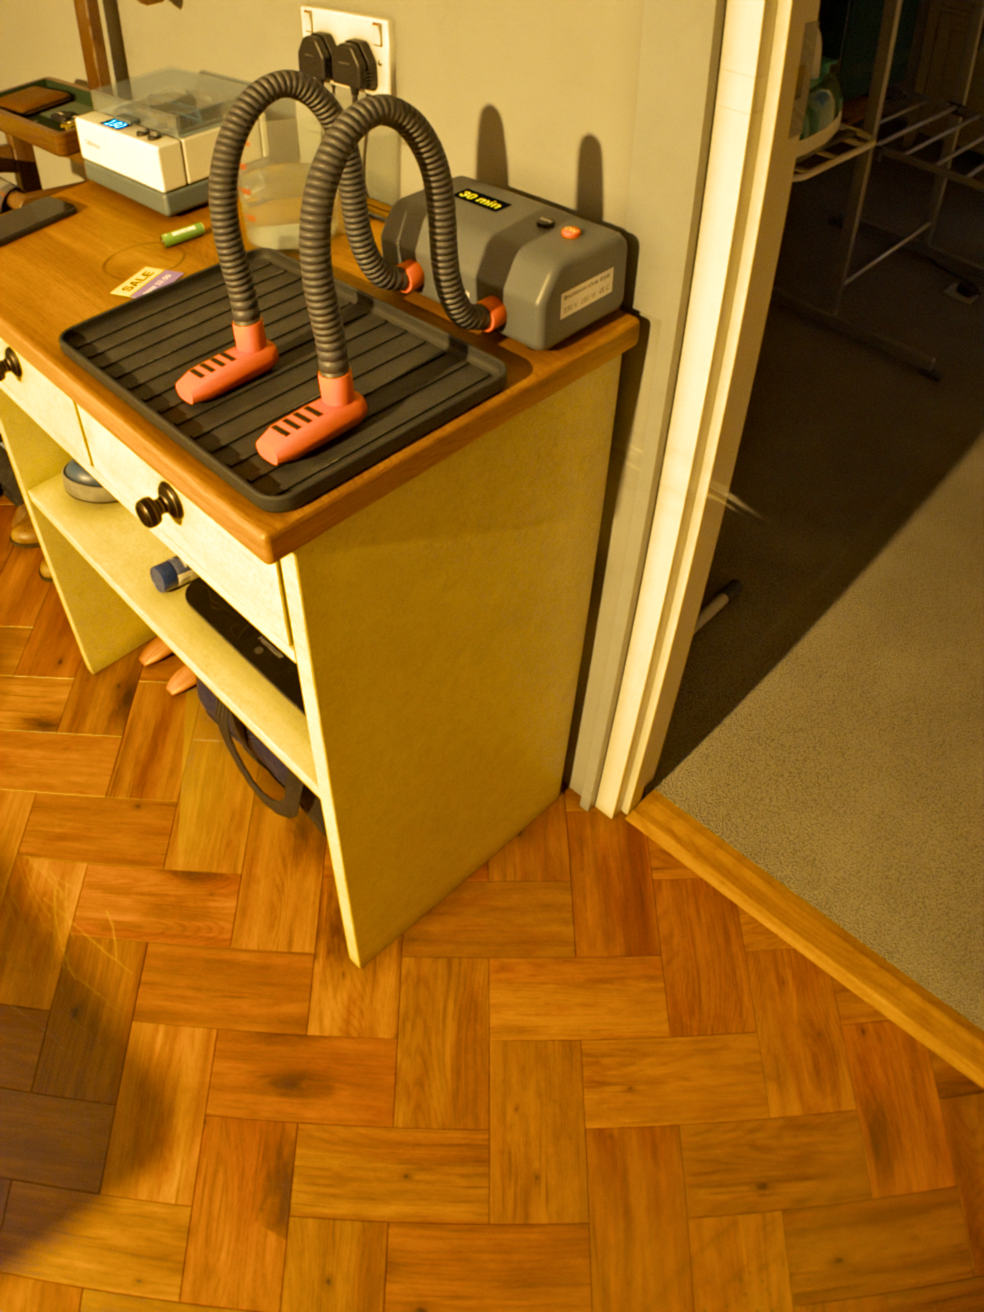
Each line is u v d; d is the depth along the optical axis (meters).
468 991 1.159
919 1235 0.869
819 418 2.052
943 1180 0.913
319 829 1.321
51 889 1.279
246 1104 1.054
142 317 0.873
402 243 0.851
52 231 1.060
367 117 0.605
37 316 0.902
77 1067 1.085
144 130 1.027
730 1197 0.937
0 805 1.385
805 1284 0.850
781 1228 0.902
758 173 0.726
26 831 1.351
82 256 1.000
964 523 1.775
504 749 1.140
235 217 0.703
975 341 2.304
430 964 1.190
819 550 1.736
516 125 0.867
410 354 0.805
